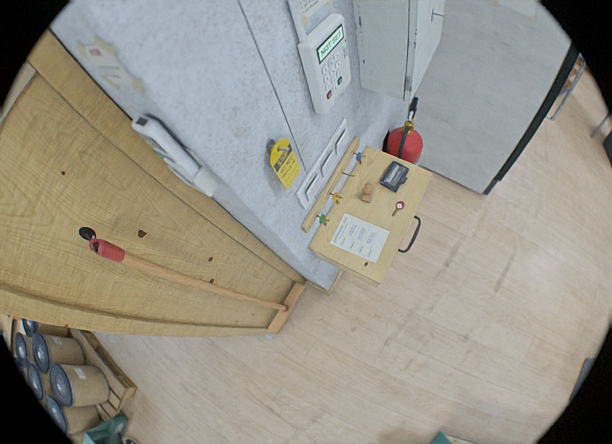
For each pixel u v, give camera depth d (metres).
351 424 1.359
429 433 1.235
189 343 1.700
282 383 1.522
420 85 1.200
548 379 1.135
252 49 0.319
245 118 0.380
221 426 1.462
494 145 1.226
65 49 0.205
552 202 1.542
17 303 0.252
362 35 0.526
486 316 1.425
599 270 1.259
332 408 1.417
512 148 1.151
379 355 1.487
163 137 0.298
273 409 1.468
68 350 1.495
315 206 0.768
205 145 0.338
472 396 1.263
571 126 1.688
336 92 0.526
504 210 1.615
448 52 0.928
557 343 1.209
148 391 1.611
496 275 1.493
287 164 0.507
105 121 0.322
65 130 0.276
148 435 1.474
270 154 0.475
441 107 1.247
